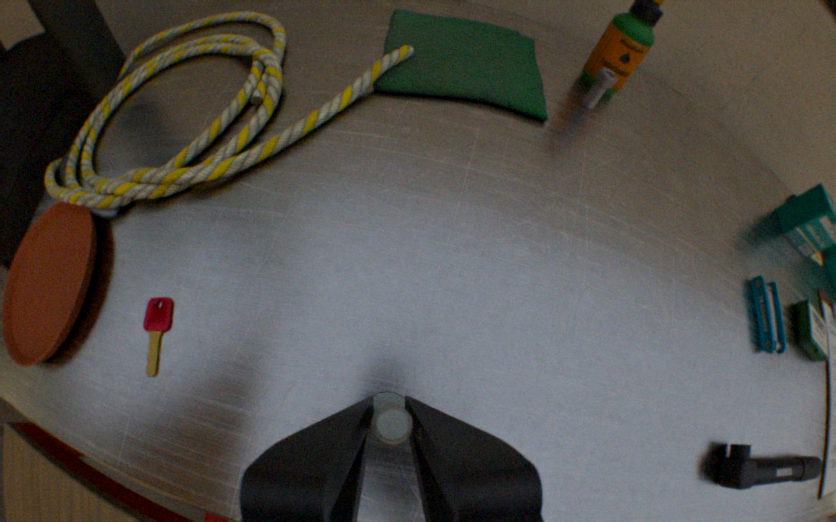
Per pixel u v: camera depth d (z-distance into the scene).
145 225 0.186
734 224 0.244
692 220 0.234
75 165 0.180
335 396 0.185
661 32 0.336
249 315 0.186
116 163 0.189
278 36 0.208
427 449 0.100
